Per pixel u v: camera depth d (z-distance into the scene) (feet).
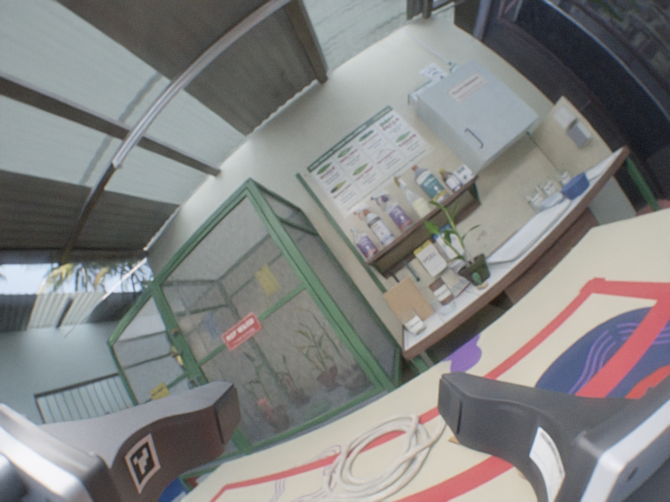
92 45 1.668
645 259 0.802
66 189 2.884
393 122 4.446
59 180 2.640
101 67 1.990
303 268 2.823
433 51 4.403
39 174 2.250
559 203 2.761
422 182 3.839
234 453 2.856
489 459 0.712
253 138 5.437
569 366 0.818
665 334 0.443
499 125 3.342
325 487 1.115
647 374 0.419
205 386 0.261
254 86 4.231
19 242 2.531
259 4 2.530
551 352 1.012
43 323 5.302
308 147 5.040
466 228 3.968
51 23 1.065
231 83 3.834
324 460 1.526
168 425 0.176
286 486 1.365
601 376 0.609
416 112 4.357
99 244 4.496
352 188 4.527
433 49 4.395
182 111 3.624
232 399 0.262
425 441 1.035
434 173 4.185
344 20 3.906
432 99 3.658
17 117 1.432
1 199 1.820
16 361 3.685
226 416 0.237
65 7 1.055
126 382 3.605
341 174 4.606
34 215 2.573
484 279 2.753
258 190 3.092
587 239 1.638
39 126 1.791
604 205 3.370
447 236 3.041
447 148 4.158
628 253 0.984
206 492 1.728
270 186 5.176
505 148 3.641
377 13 4.110
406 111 4.409
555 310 1.302
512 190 3.798
